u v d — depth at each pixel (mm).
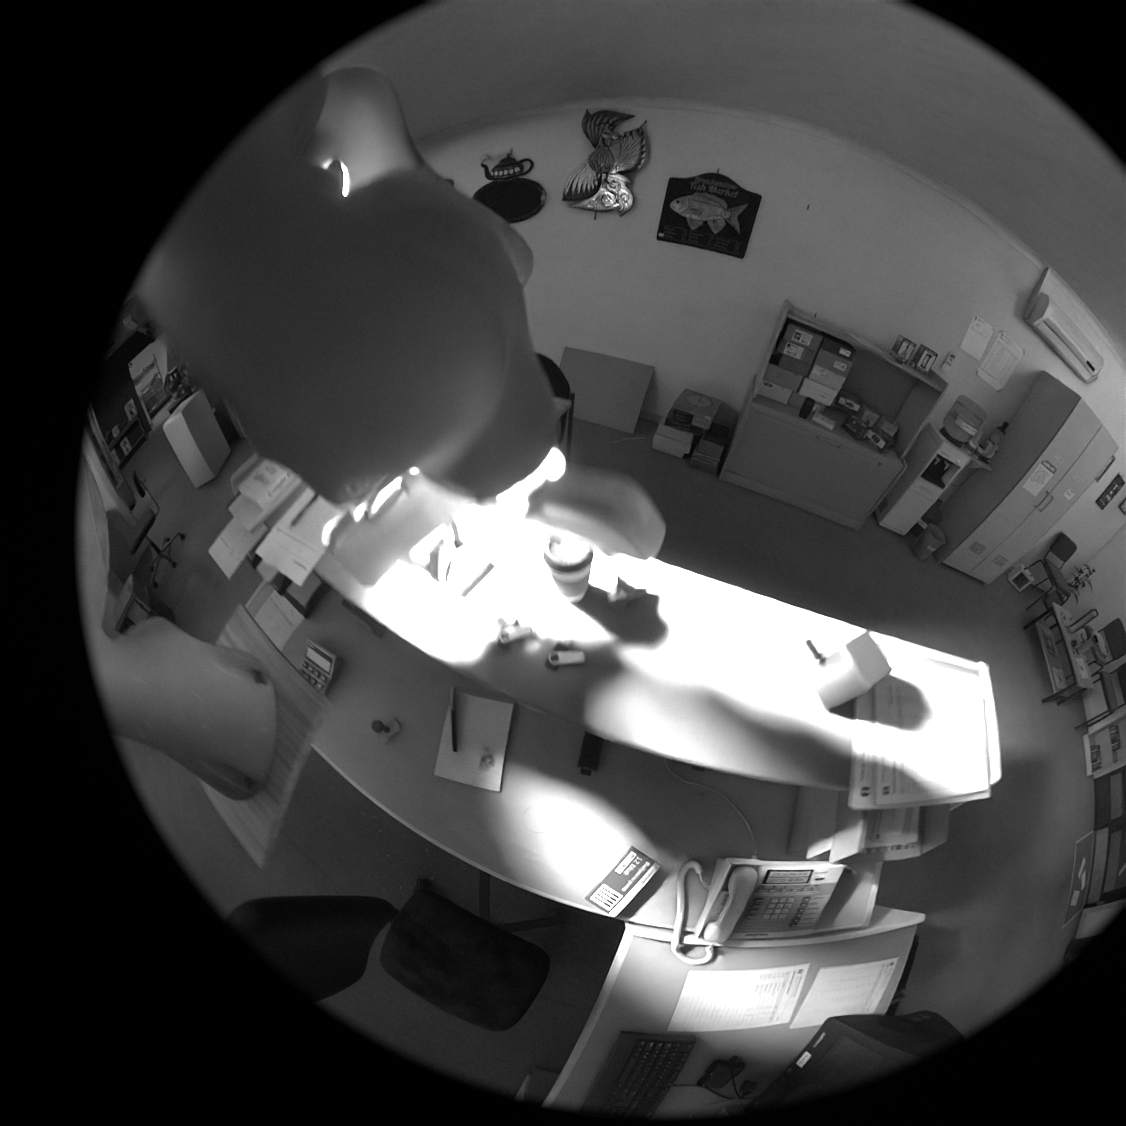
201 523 1076
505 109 927
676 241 1752
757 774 357
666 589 520
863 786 343
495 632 417
